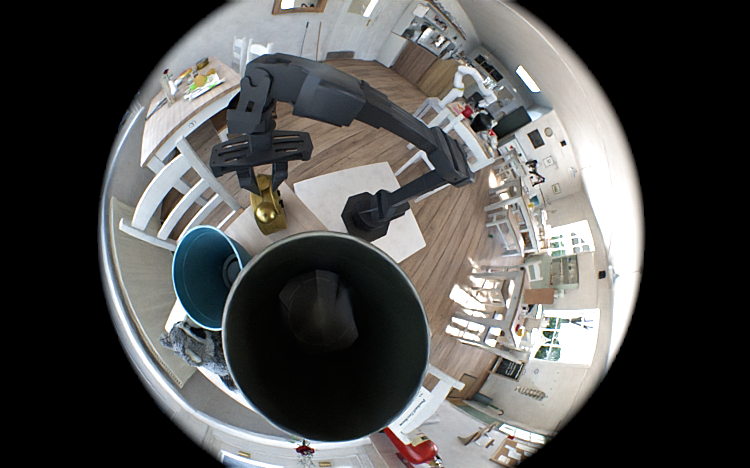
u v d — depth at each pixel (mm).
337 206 596
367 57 1863
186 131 263
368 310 269
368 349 234
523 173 2270
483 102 933
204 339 132
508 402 881
